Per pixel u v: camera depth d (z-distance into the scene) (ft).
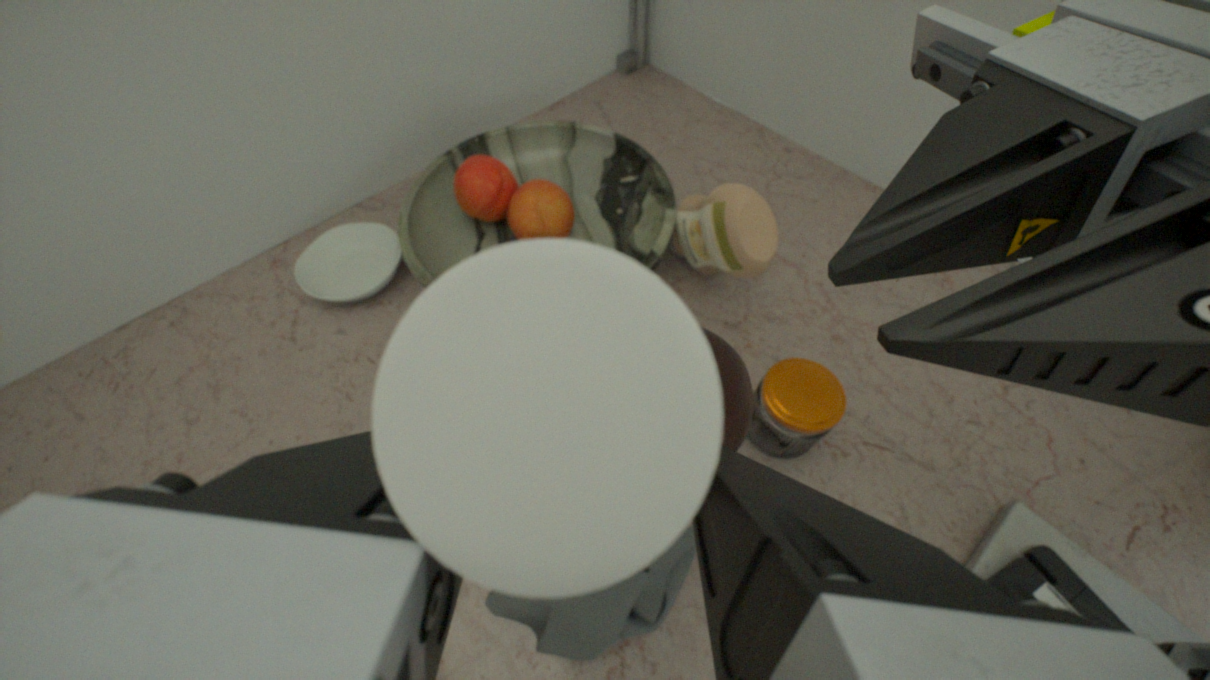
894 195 0.373
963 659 0.164
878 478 1.492
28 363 1.801
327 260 2.028
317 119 1.929
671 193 1.908
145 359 1.841
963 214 0.339
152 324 1.933
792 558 0.211
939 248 0.366
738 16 2.258
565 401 0.166
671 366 0.164
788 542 0.226
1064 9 0.388
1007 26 1.557
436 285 0.176
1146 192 0.344
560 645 1.205
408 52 1.997
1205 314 0.241
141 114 1.565
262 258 2.112
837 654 0.165
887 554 0.230
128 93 1.512
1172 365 0.254
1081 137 0.326
